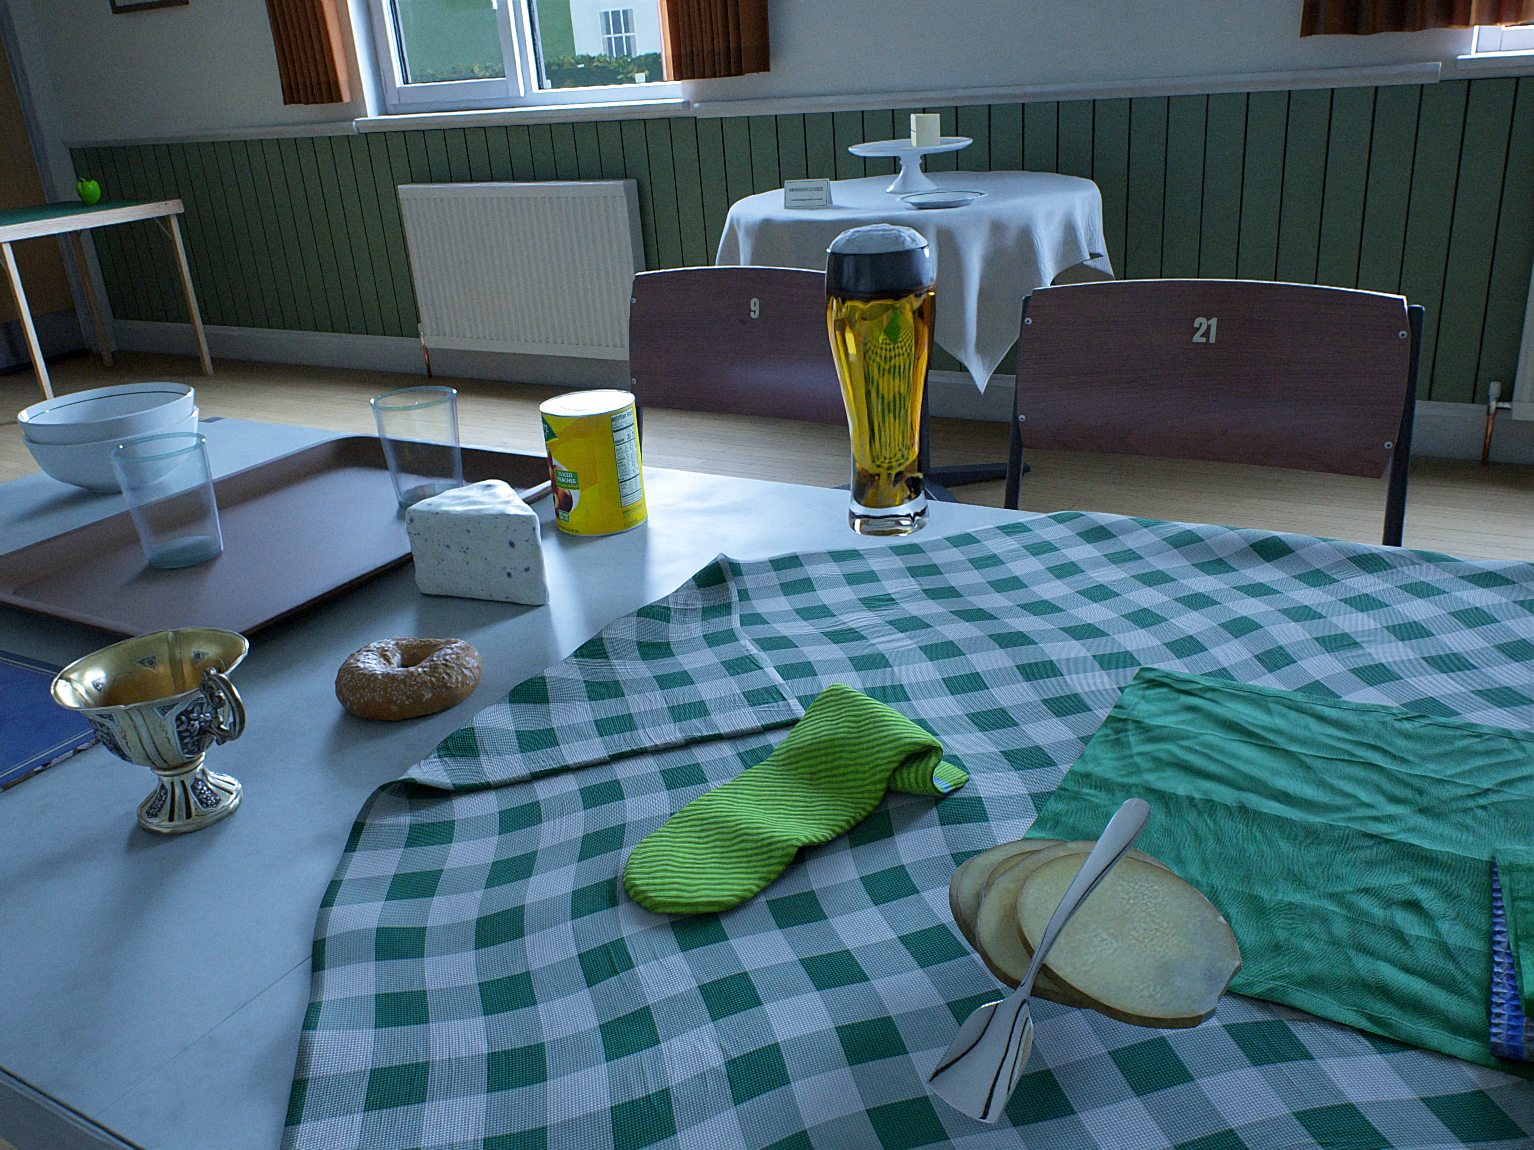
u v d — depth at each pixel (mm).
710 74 3898
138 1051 528
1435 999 498
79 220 4806
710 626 866
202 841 672
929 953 547
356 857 644
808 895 590
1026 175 3277
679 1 3865
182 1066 518
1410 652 763
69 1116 499
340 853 652
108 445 1216
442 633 896
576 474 1034
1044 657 793
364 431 4364
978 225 2720
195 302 5283
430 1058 511
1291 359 1380
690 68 3928
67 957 590
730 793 664
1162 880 494
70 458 1219
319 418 4578
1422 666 747
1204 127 3336
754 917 578
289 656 880
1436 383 3275
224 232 5435
